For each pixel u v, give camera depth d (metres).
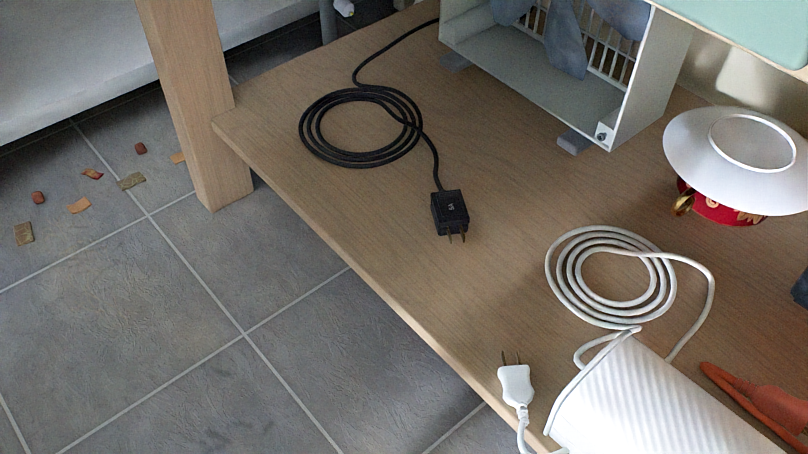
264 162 0.721
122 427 0.672
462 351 0.573
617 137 0.709
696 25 0.216
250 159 0.726
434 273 0.627
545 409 0.540
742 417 0.537
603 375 0.489
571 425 0.490
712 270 0.634
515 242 0.653
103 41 0.931
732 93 0.811
